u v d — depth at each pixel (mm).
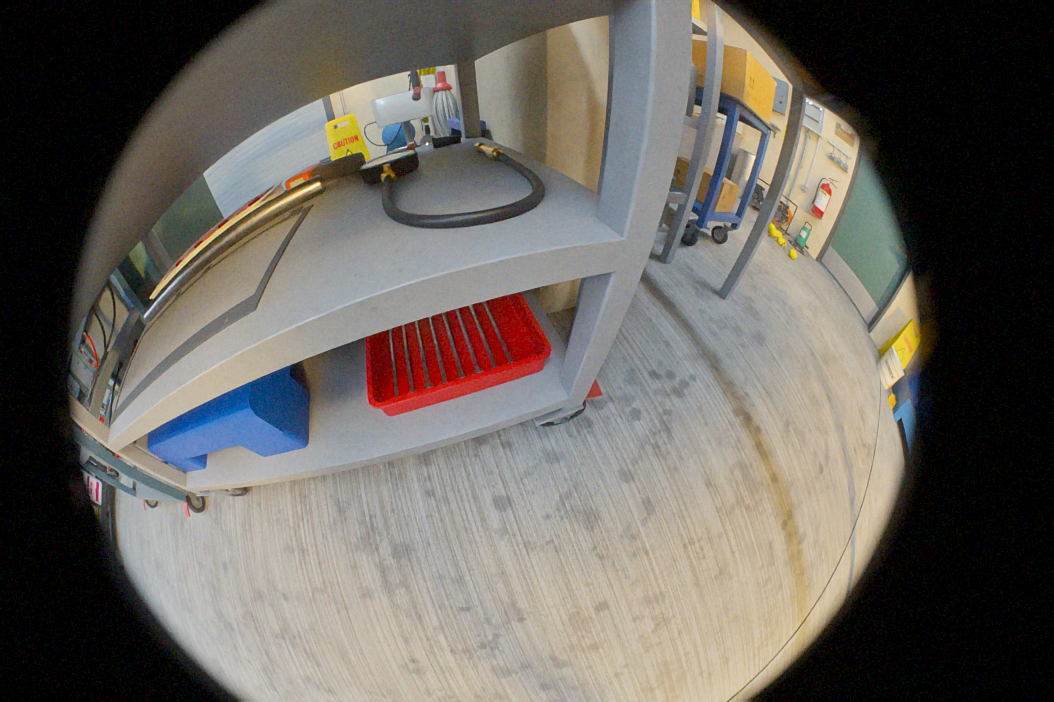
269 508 406
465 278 147
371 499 441
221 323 139
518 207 167
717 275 780
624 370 574
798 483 316
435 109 629
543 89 251
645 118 85
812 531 211
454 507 434
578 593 323
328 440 331
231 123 104
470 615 311
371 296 134
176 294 236
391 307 145
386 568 361
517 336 412
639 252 168
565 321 665
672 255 779
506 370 331
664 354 591
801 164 697
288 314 134
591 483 442
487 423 340
